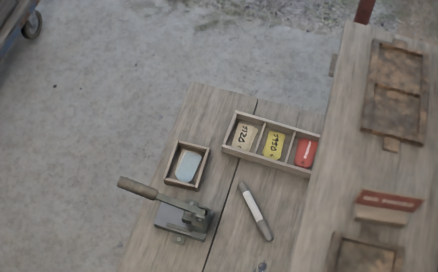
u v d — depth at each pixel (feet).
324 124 2.176
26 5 6.366
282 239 3.052
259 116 3.492
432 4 7.490
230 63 6.868
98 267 5.476
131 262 2.987
